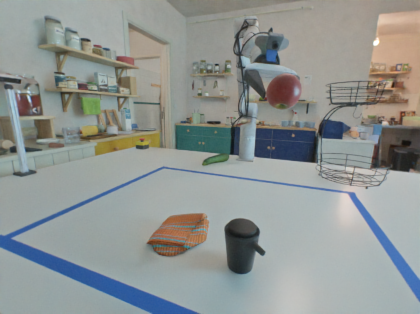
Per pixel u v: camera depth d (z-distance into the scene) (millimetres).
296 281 370
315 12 2811
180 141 3423
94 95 1990
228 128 3083
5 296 329
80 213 590
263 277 377
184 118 3722
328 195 751
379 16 2636
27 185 788
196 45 3471
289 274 385
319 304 327
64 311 307
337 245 472
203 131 3234
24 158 899
